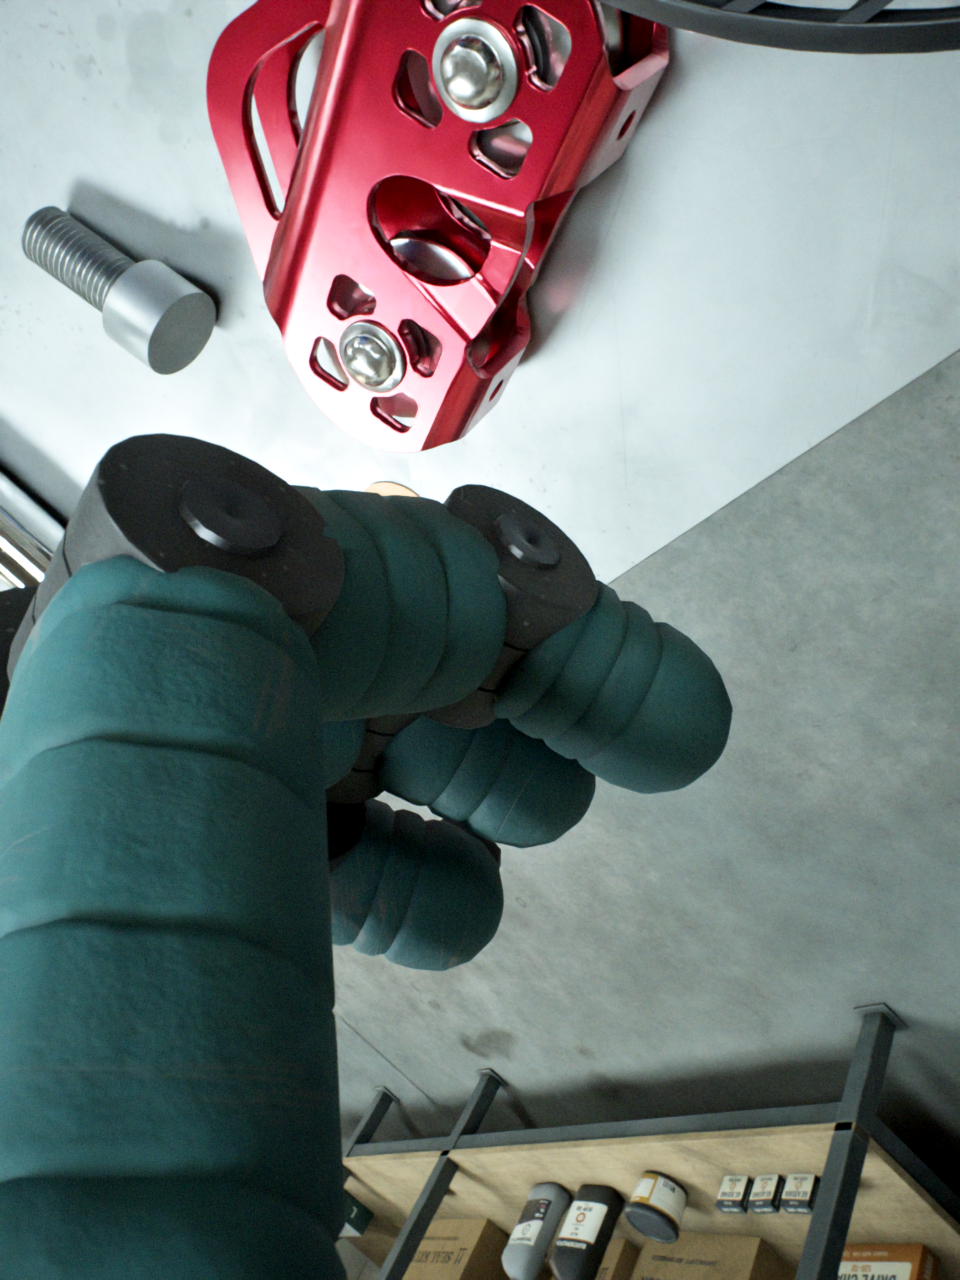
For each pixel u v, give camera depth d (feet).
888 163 0.772
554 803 0.311
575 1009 7.441
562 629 0.263
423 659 0.233
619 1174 6.950
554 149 0.740
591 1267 6.785
